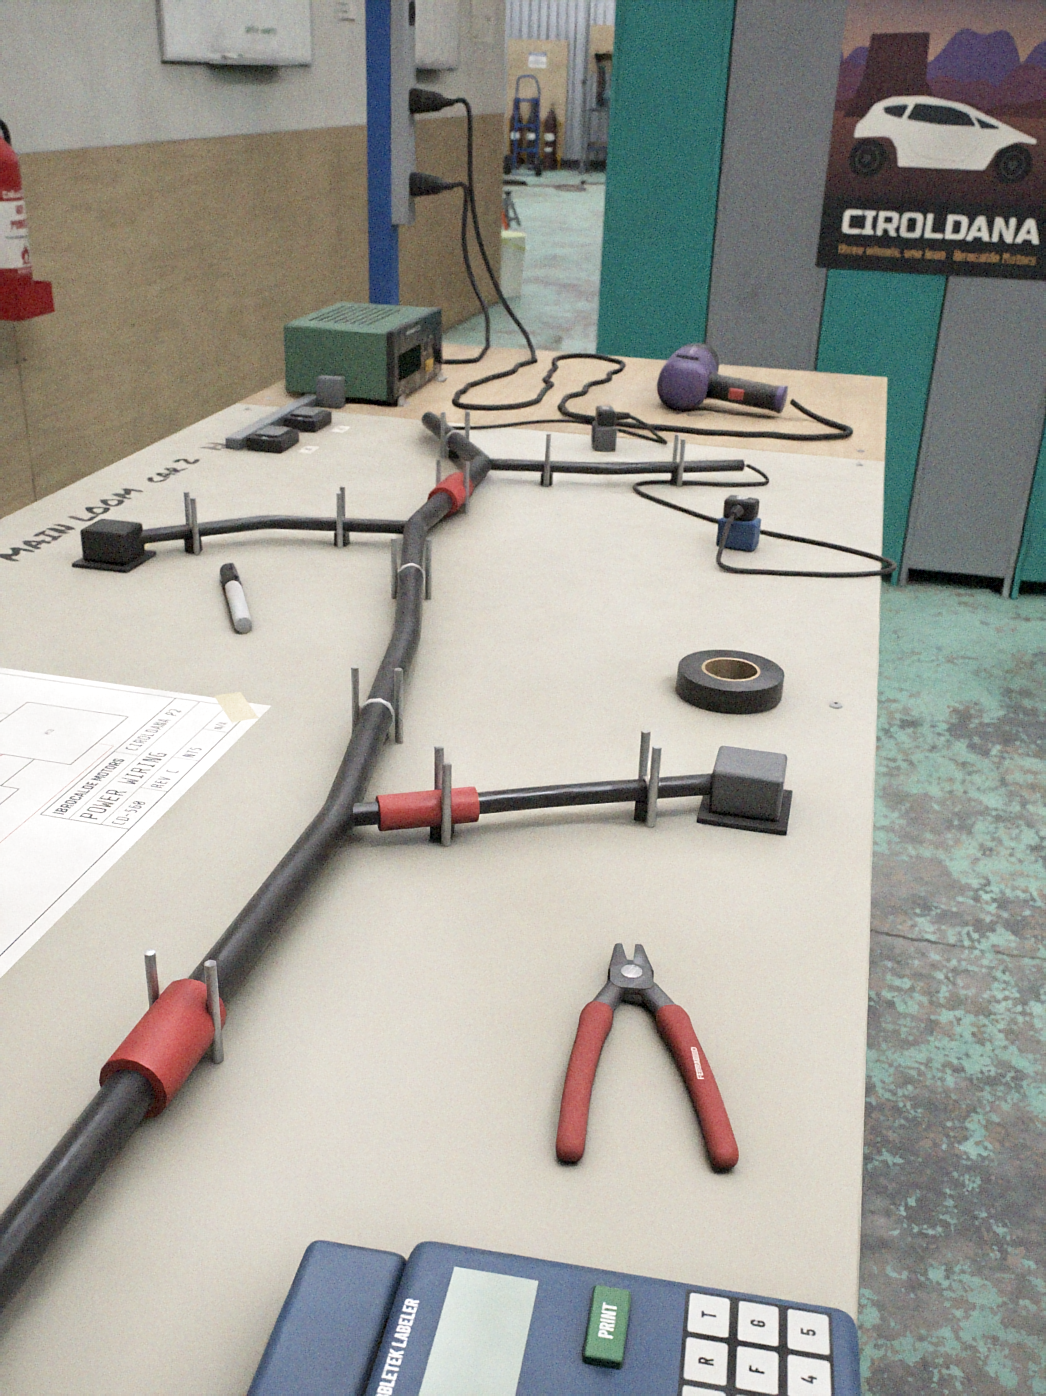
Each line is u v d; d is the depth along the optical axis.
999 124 3.367
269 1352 0.462
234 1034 0.658
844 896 0.784
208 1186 0.569
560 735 0.963
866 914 0.768
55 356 3.849
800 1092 0.632
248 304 5.009
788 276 3.637
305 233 5.424
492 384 2.019
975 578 3.991
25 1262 0.502
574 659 1.088
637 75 3.527
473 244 7.721
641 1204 0.567
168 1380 0.485
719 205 3.607
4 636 1.097
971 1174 1.814
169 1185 0.569
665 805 0.876
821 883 0.796
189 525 1.285
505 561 1.299
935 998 2.160
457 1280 0.478
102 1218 0.552
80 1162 0.540
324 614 1.161
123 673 1.038
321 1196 0.566
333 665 1.063
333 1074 0.634
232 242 4.817
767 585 1.259
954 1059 2.027
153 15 4.121
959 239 3.495
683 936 0.744
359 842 0.823
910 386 3.674
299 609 1.170
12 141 3.539
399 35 2.070
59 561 1.262
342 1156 0.587
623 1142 0.599
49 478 3.902
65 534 1.334
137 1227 0.548
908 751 2.951
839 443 1.755
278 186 5.123
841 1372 0.449
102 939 0.726
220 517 1.397
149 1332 0.503
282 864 0.741
